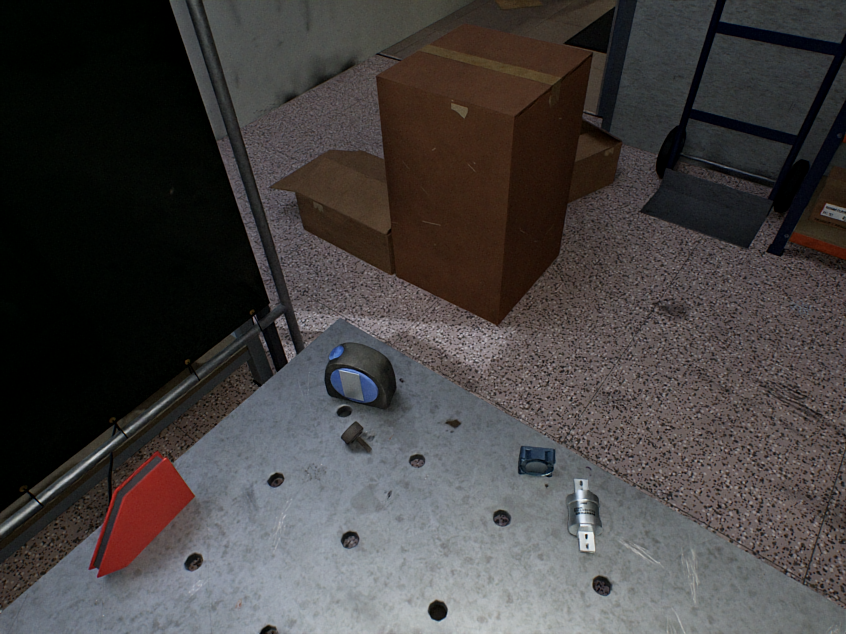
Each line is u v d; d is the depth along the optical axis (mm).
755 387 1645
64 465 1348
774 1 1926
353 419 614
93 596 501
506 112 1347
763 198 2104
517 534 521
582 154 2188
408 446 589
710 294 1907
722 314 1843
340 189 2061
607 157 2245
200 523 542
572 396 1654
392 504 546
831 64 1750
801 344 1744
